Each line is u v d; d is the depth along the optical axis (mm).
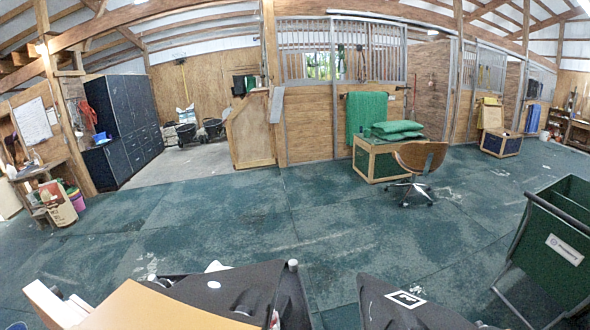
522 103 3794
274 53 2532
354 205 2224
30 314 757
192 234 1910
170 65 5080
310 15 2383
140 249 1677
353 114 2907
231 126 2966
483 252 1355
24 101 1697
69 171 2393
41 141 2012
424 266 1376
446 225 1748
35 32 2104
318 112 3032
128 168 3232
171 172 3468
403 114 3231
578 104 3272
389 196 2322
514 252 826
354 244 1698
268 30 2377
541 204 546
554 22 3179
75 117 2241
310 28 5537
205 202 2464
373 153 2386
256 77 5511
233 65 5534
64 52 2146
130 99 3342
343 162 3319
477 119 3624
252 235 1888
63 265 1317
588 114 3014
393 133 2489
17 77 1516
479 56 2993
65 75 1966
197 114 5922
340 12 2363
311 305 1213
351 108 2873
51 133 2078
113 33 3591
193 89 5568
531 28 4031
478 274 1184
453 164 2985
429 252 1492
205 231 1953
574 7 2398
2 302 728
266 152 3274
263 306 56
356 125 2981
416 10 2544
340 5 2390
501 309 881
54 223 1890
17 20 1588
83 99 2484
